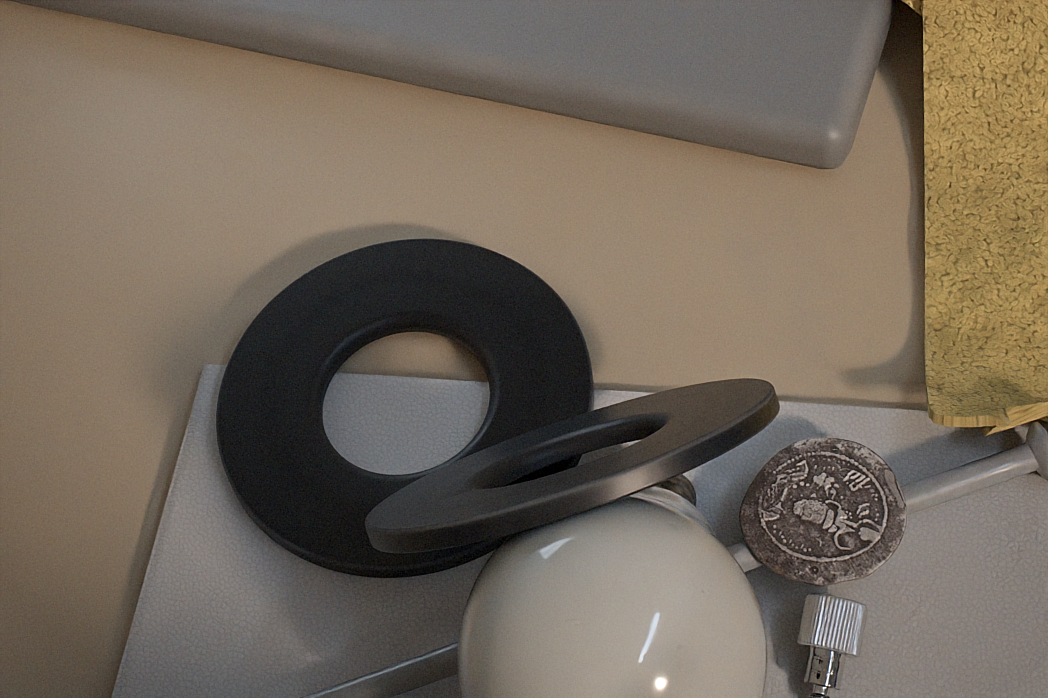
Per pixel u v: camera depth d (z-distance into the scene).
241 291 0.427
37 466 0.405
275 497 0.387
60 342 0.423
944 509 0.378
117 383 0.416
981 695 0.355
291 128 0.453
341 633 0.374
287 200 0.441
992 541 0.373
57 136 0.458
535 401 0.395
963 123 0.430
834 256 0.419
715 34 0.439
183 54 0.469
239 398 0.402
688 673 0.305
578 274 0.422
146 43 0.473
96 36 0.475
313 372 0.404
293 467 0.391
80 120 0.460
